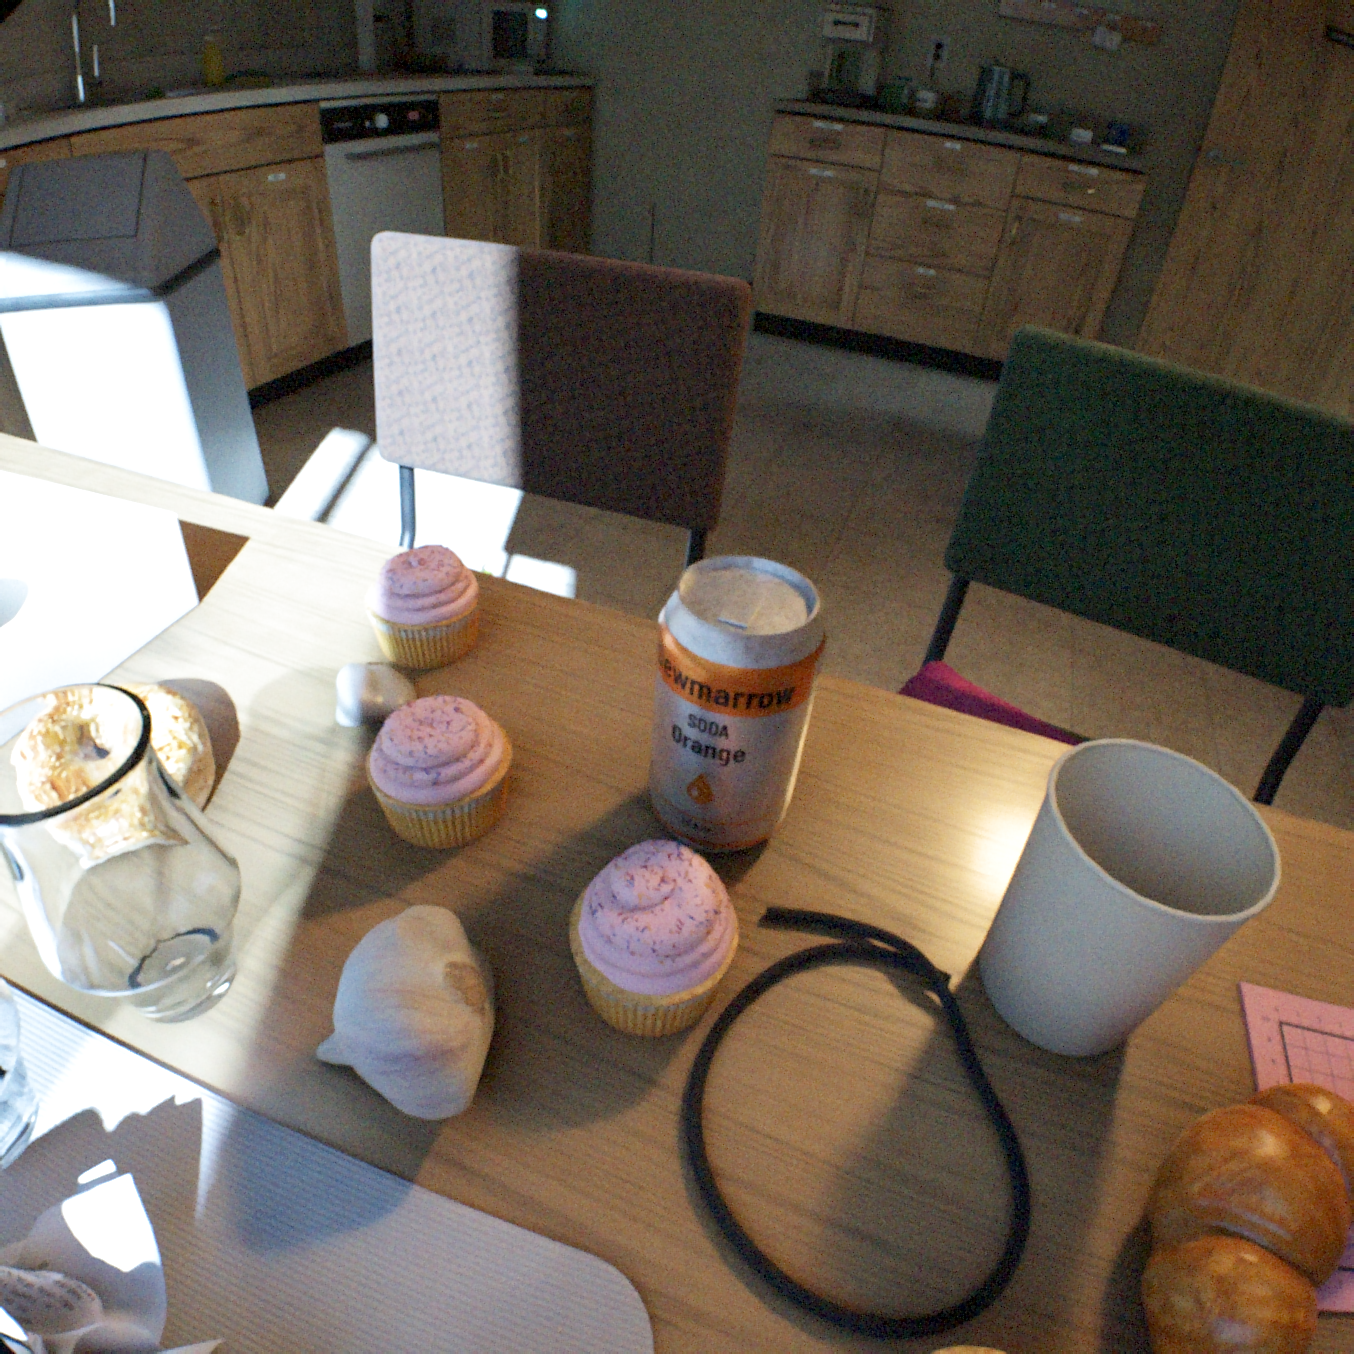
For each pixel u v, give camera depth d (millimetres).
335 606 483
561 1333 217
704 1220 248
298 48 2691
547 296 818
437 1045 236
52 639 378
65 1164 232
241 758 382
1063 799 303
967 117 2968
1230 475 706
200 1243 222
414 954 258
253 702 413
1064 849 256
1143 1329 225
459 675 443
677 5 3255
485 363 870
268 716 406
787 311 3375
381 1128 260
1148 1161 268
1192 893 293
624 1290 228
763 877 355
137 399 1529
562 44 3503
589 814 374
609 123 3648
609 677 453
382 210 2632
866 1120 276
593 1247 239
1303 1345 186
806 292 3304
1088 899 251
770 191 3124
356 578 508
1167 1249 221
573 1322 220
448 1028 242
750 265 3811
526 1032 292
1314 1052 300
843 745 425
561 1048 288
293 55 2684
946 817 391
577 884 344
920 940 336
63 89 1968
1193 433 707
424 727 334
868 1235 247
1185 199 2883
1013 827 390
